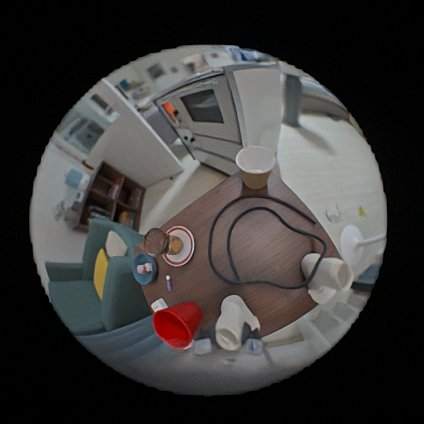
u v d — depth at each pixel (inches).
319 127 29.87
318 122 30.59
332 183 23.91
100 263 21.00
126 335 10.25
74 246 23.80
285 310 6.23
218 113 14.94
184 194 44.09
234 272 8.63
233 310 6.06
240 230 9.84
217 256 9.85
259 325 6.51
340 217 20.71
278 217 8.76
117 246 21.31
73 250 23.00
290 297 6.49
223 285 8.84
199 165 46.57
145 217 49.16
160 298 10.43
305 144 31.28
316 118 31.58
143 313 20.31
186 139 29.81
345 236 18.13
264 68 5.71
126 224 42.80
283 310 6.30
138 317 18.80
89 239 22.82
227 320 4.87
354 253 14.82
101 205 37.85
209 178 42.11
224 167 32.77
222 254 9.75
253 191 10.47
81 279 20.46
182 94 12.88
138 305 18.41
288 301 6.43
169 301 9.97
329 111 24.12
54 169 13.63
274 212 8.89
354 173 19.22
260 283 7.61
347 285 2.54
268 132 20.40
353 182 19.39
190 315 6.78
